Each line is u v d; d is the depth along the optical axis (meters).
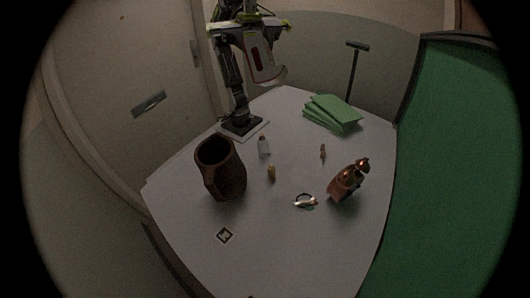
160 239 0.941
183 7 0.638
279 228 0.391
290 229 0.387
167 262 0.792
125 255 0.435
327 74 0.904
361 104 0.886
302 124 0.698
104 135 0.620
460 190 0.110
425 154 0.284
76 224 0.210
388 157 0.538
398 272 0.165
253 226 0.397
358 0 0.444
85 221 0.286
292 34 0.836
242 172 0.410
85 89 0.375
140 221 0.943
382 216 0.378
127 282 0.290
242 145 0.618
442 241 0.104
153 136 0.991
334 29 0.663
